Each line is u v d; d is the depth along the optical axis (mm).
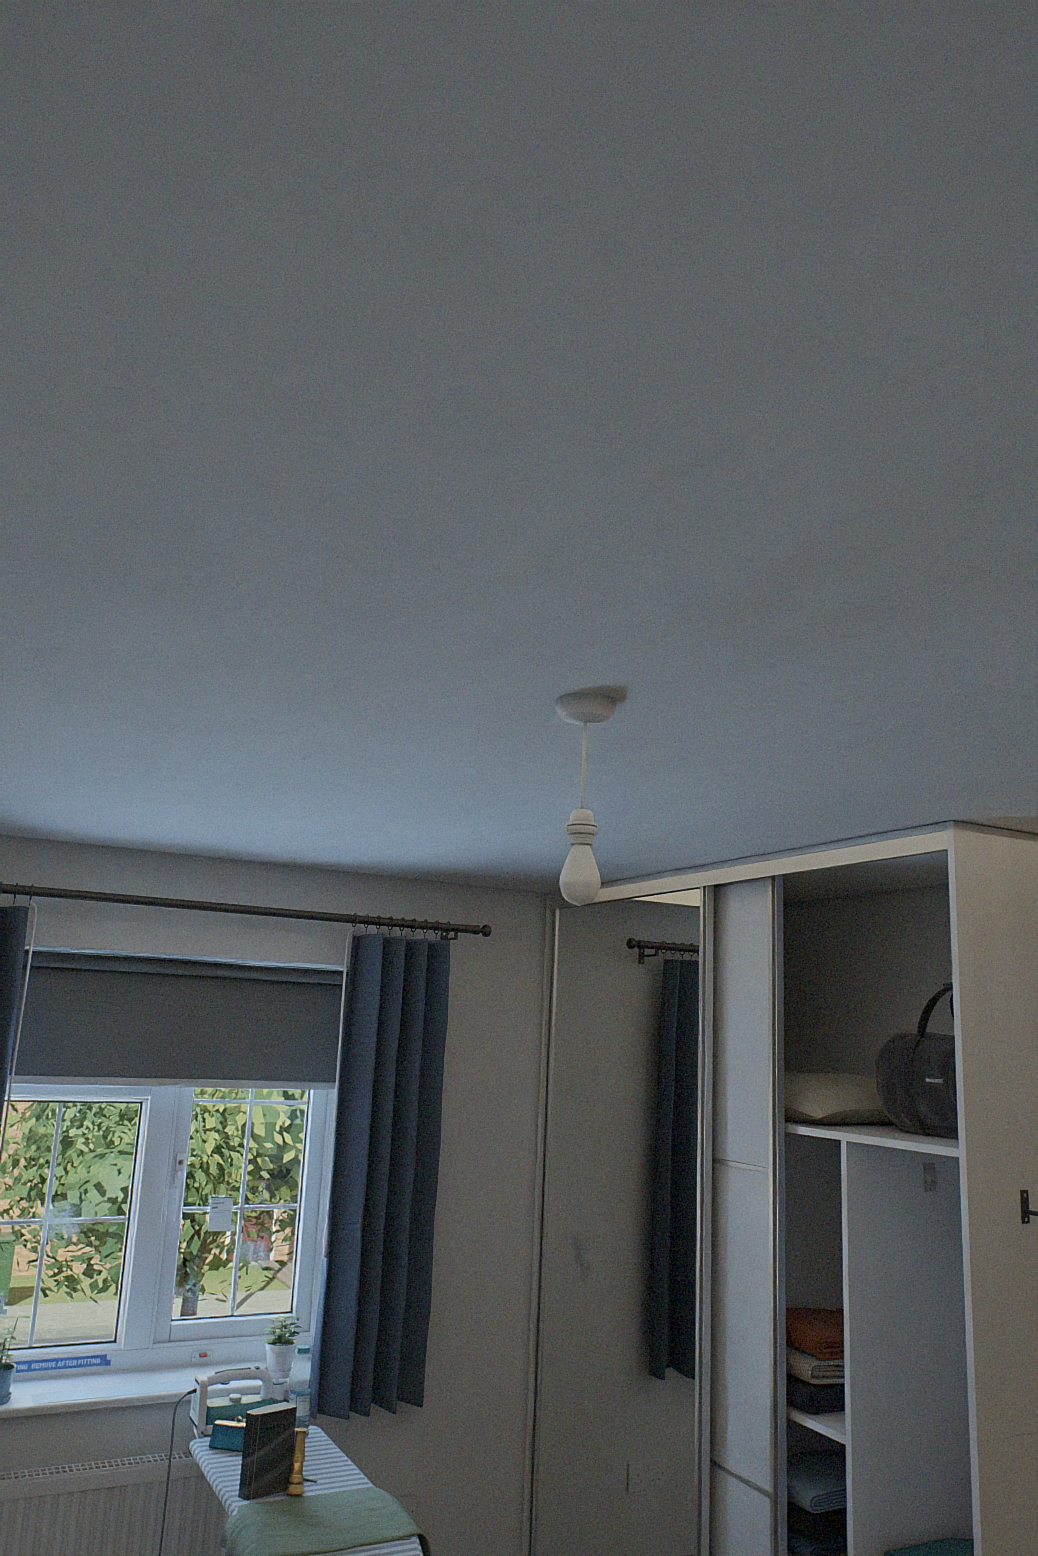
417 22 561
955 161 633
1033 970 2461
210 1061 3525
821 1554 2672
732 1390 2886
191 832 3054
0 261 755
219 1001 3571
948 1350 2736
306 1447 2868
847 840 2703
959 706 1633
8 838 3254
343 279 757
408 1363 3438
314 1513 2477
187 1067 3491
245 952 3504
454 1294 3618
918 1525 2609
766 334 796
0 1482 2898
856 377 842
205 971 3528
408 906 3773
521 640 1440
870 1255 2679
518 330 804
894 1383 2647
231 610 1381
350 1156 3417
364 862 3471
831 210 675
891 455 950
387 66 588
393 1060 3489
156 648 1536
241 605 1362
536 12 553
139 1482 3038
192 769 2277
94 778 2407
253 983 3631
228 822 2872
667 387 866
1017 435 911
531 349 826
